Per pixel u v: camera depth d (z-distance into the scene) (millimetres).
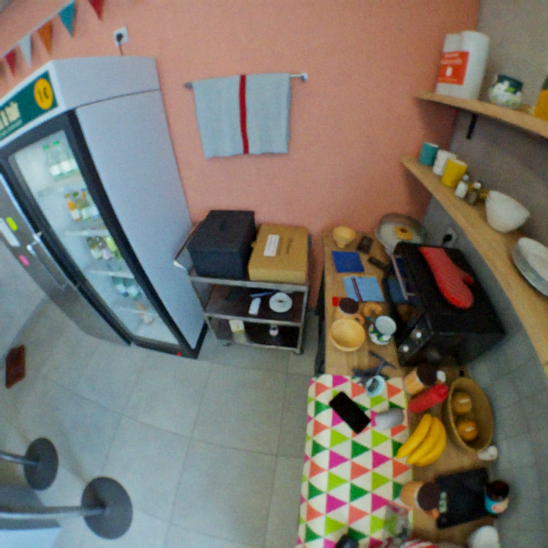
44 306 2069
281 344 1650
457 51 440
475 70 429
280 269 1083
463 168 614
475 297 627
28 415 1183
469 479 412
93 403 1380
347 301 831
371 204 1212
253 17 621
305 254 1157
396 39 600
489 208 472
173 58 759
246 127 933
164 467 1127
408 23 534
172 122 1003
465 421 522
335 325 811
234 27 656
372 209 1234
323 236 1320
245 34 679
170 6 568
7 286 1575
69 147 526
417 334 611
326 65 747
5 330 1532
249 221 1201
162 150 997
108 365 1629
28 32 477
